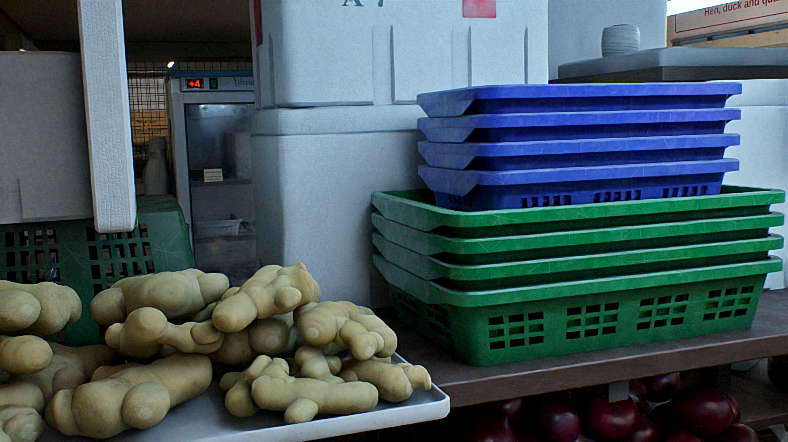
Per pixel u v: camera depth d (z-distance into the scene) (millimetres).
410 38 966
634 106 800
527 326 749
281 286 628
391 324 911
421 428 1073
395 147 974
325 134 945
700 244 789
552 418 992
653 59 1299
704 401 1037
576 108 778
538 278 743
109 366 630
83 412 557
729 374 1352
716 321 832
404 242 829
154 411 562
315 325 620
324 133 944
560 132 774
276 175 954
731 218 798
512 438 960
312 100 932
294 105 932
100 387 566
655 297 794
